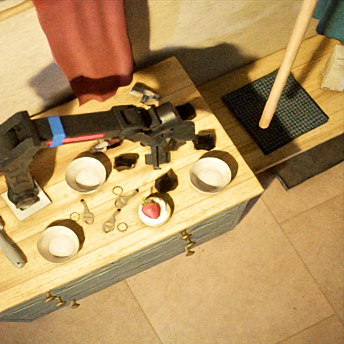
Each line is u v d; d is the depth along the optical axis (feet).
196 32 5.284
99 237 4.888
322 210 7.569
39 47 4.330
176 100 5.239
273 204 7.608
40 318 7.228
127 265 5.825
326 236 7.466
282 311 7.196
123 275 6.442
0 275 4.805
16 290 4.766
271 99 4.745
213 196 4.972
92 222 4.915
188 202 4.961
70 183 4.945
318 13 5.165
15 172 4.036
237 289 7.293
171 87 5.278
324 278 7.306
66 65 4.102
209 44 5.651
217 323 7.172
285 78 4.314
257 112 6.362
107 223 4.922
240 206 5.694
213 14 5.097
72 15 3.512
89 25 3.732
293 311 7.193
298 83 6.443
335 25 4.913
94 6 3.536
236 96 6.359
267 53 6.559
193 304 7.249
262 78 6.447
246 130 6.317
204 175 5.016
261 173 7.735
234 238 7.487
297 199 7.620
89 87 4.616
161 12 4.666
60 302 5.735
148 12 4.575
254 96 6.396
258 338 7.104
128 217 4.933
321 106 6.388
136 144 5.124
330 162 7.739
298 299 7.236
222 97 6.385
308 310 7.191
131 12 4.461
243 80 6.497
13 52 4.227
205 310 7.223
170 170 5.048
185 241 6.091
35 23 4.013
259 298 7.252
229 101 6.342
